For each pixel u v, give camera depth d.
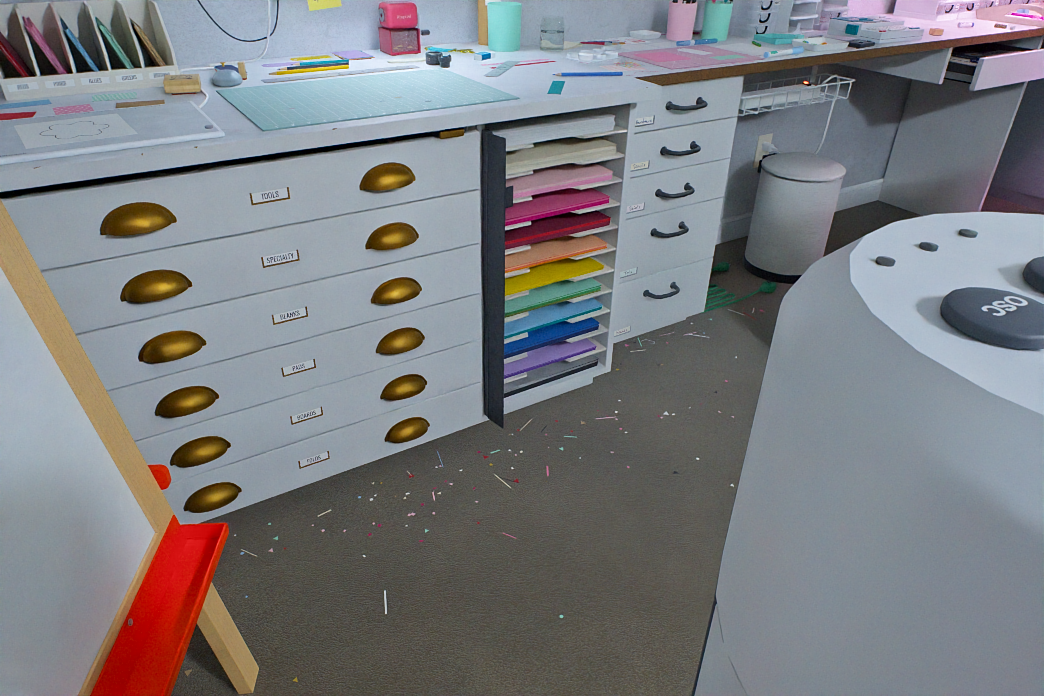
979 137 2.724
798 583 0.153
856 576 0.138
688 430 1.741
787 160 2.323
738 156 2.562
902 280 0.153
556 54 1.822
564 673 1.187
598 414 1.789
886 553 0.130
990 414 0.117
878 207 3.058
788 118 2.611
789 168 2.277
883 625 0.135
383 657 1.207
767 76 2.459
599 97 1.370
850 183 2.994
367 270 1.323
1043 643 0.115
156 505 0.961
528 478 1.586
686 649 1.230
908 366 0.129
